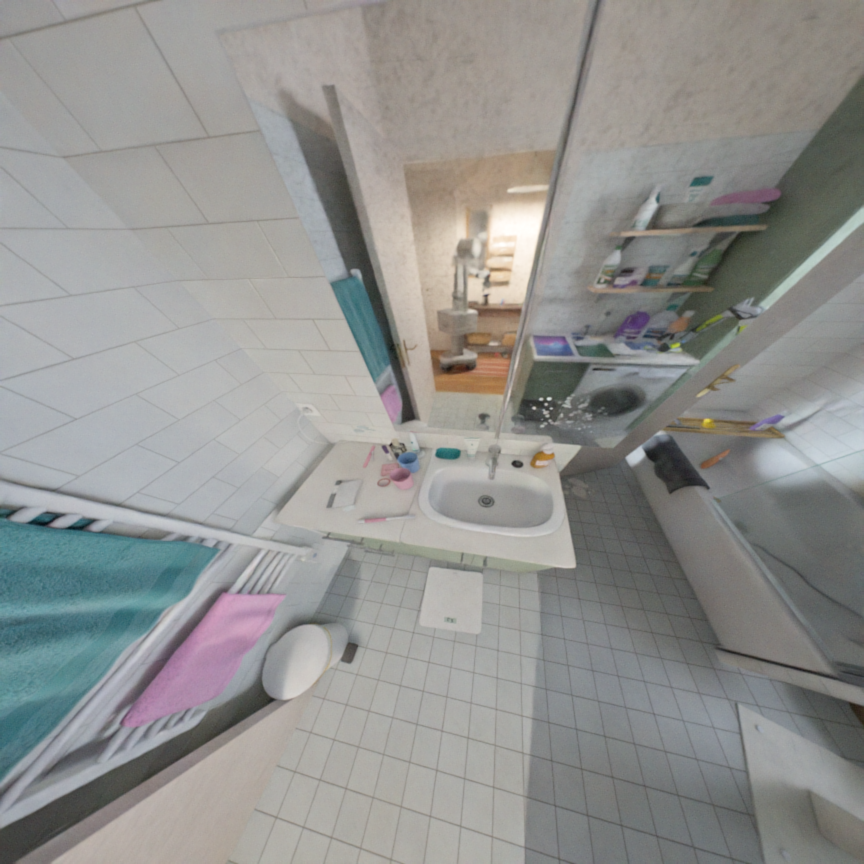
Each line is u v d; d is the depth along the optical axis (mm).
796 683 762
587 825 729
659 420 1257
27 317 359
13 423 360
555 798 765
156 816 472
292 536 958
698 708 896
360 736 876
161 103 308
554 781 789
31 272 358
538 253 292
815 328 1183
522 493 935
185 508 589
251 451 738
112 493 467
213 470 640
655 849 697
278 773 822
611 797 763
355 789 792
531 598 1186
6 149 329
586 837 714
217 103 301
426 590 1213
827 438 1280
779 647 821
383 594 1224
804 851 681
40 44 283
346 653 1021
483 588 1227
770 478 1430
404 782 799
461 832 728
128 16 259
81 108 322
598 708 906
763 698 909
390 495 828
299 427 853
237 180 362
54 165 364
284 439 855
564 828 727
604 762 814
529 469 883
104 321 430
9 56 294
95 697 434
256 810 770
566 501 1602
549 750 837
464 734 871
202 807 572
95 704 431
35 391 374
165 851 508
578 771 802
